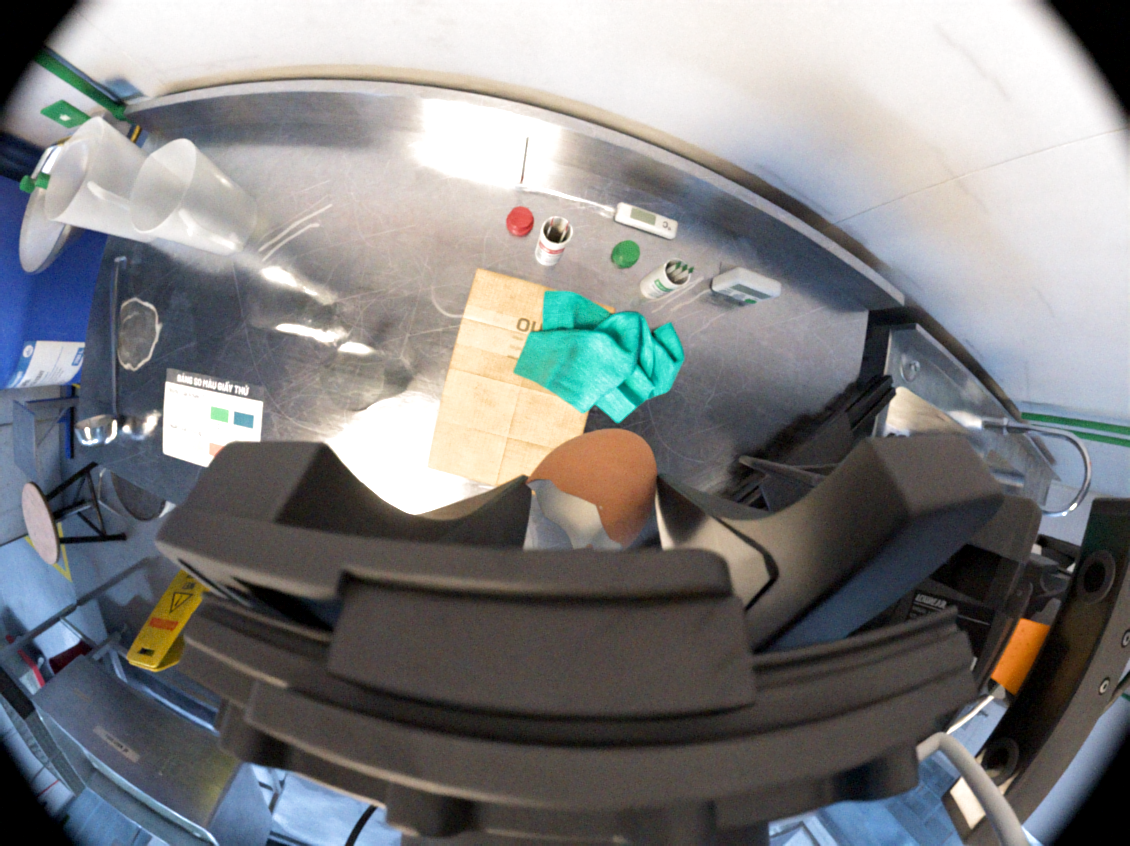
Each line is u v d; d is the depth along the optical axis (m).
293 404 0.420
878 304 0.499
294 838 1.462
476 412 0.455
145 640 0.730
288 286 0.400
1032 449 0.706
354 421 0.437
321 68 0.319
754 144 0.360
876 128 0.242
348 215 0.402
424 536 0.061
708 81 0.286
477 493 0.471
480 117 0.357
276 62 0.287
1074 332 0.266
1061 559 0.163
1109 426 0.312
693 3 0.192
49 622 0.730
